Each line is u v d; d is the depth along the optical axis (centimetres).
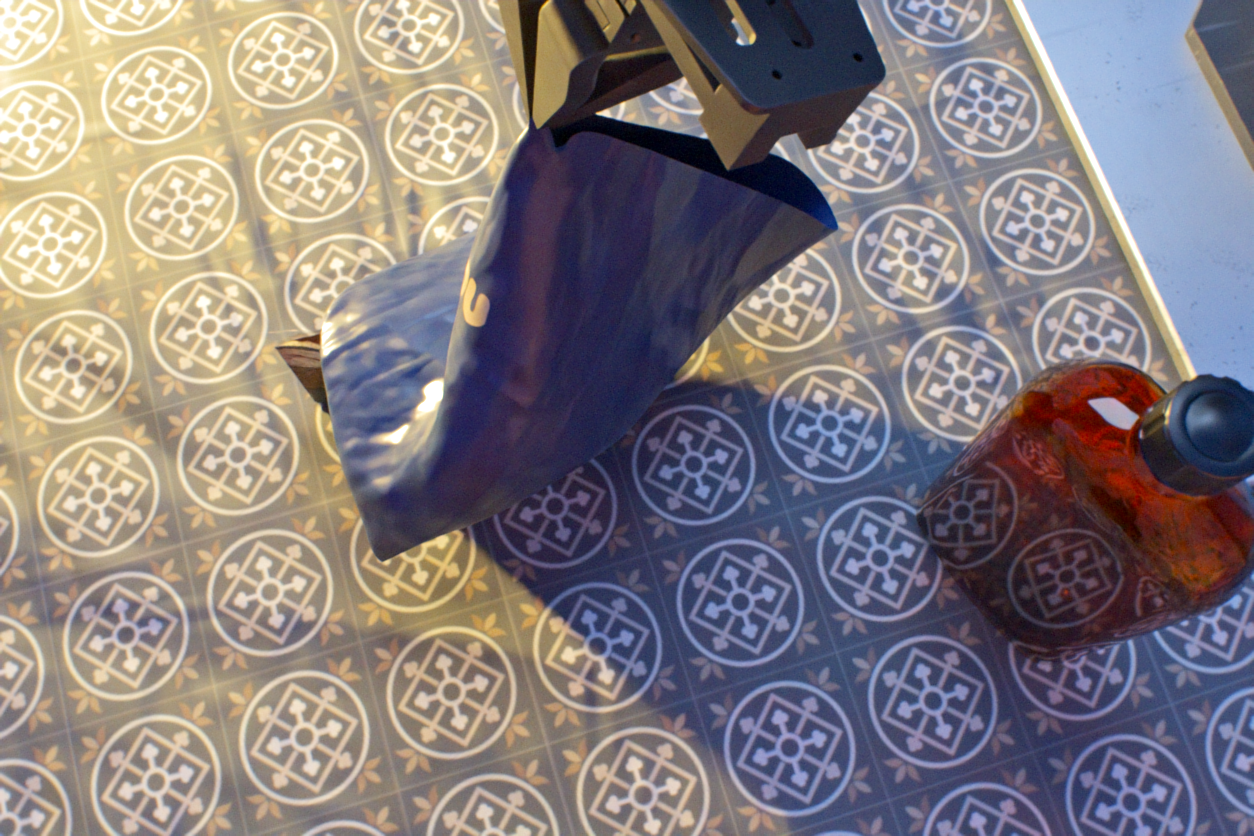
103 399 58.2
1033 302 59.4
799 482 56.9
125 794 53.1
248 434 57.7
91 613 55.4
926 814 52.7
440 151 61.9
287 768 53.4
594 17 32.1
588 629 55.1
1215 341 57.5
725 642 54.9
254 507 56.7
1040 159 61.6
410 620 55.2
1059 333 59.0
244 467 57.3
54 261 60.3
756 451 57.4
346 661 54.7
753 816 52.8
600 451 48.8
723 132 29.5
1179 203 59.6
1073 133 61.3
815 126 29.9
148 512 56.7
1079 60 61.9
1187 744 53.5
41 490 57.0
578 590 55.6
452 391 44.6
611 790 53.1
